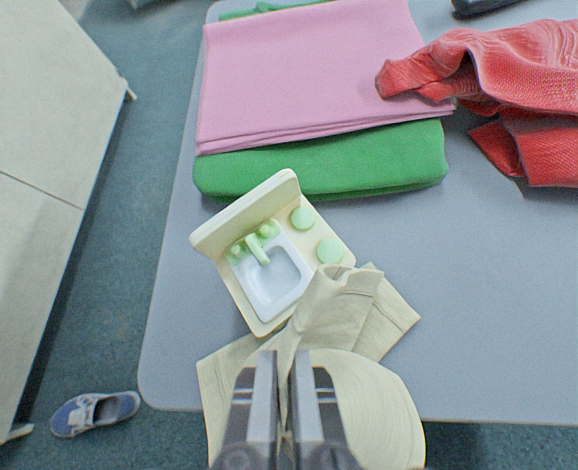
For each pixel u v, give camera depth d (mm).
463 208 288
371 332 243
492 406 216
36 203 952
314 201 311
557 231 265
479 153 313
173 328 279
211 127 330
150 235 1155
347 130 302
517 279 252
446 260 268
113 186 1303
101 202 1272
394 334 237
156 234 1153
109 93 1332
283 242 202
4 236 849
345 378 142
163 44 1754
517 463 700
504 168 297
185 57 1659
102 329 1012
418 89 296
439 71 290
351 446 121
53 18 1071
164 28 1834
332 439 72
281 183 189
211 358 258
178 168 370
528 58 288
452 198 295
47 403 930
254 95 345
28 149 940
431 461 725
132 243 1151
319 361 160
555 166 259
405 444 163
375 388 157
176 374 260
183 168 369
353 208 307
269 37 389
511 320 239
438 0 440
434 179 276
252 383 91
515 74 273
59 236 1024
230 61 379
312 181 295
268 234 202
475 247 269
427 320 249
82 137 1159
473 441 730
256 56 378
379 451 143
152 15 1931
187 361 264
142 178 1297
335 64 348
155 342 276
